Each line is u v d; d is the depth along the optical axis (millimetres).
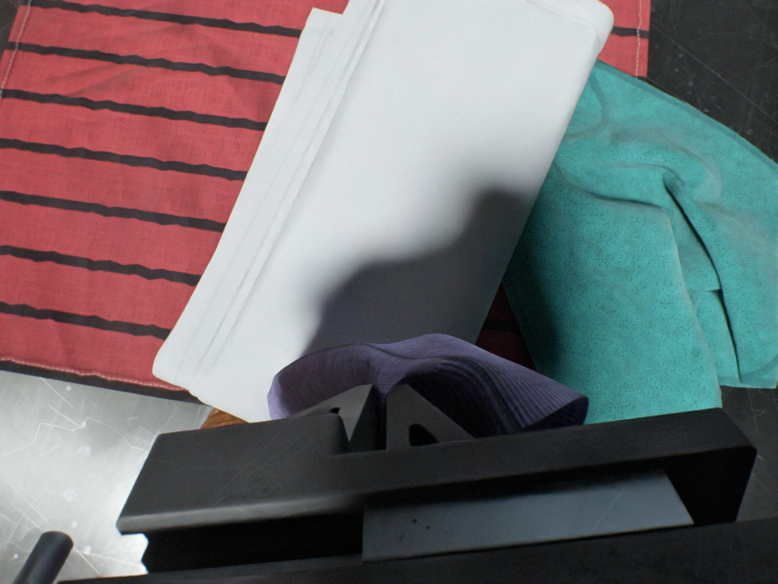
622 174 279
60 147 287
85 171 285
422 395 133
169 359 228
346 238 221
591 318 261
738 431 67
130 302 272
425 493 68
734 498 70
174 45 298
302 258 219
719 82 294
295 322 222
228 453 78
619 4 302
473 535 63
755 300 249
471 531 64
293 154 239
